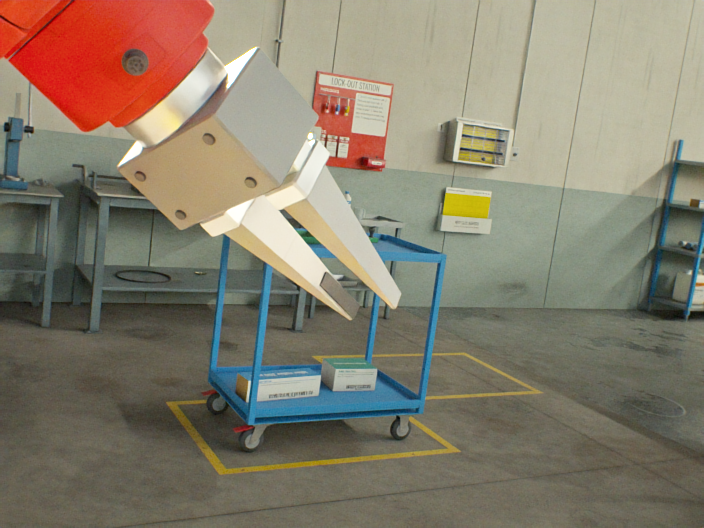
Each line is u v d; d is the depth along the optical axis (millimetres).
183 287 4616
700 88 7240
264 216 442
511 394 4263
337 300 466
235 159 371
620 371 5049
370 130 5717
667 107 7090
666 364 5398
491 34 6064
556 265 6826
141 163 395
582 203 6831
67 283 4941
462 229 6206
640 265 7313
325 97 5503
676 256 7519
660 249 7318
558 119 6530
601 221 6976
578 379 4732
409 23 5716
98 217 4293
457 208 6185
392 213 5953
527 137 6415
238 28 5140
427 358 3341
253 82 378
